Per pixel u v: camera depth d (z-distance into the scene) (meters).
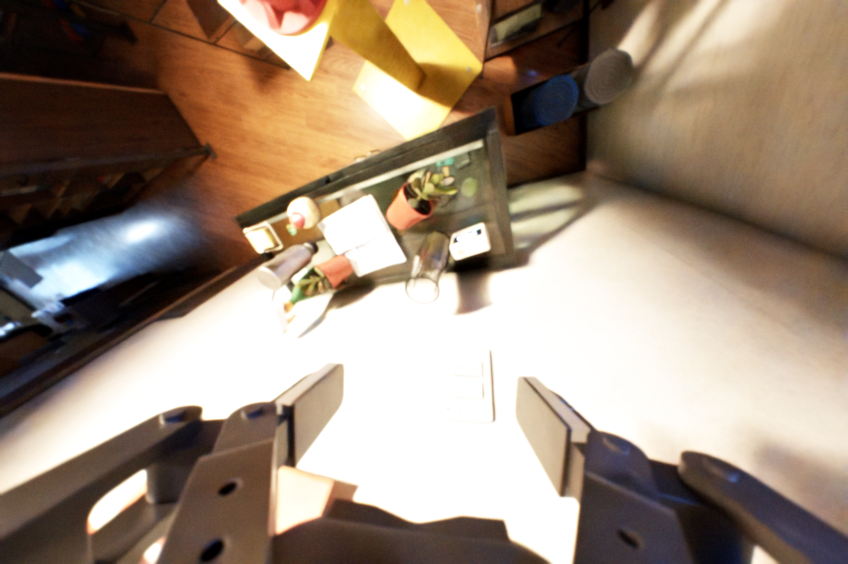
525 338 0.364
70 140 0.937
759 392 0.203
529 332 0.372
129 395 0.632
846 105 0.253
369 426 0.321
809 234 0.314
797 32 0.281
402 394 0.351
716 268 0.344
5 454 0.568
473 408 0.289
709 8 0.385
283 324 0.550
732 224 0.415
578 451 0.053
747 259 0.336
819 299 0.249
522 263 0.553
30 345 1.810
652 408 0.227
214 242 2.061
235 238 1.964
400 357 0.421
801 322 0.238
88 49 1.116
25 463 0.499
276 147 1.388
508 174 1.209
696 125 0.468
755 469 0.165
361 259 0.626
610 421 0.232
